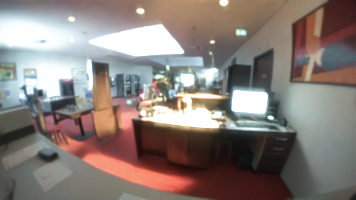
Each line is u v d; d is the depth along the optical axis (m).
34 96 1.351
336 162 0.526
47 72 3.273
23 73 2.317
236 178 1.381
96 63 1.764
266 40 1.943
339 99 0.577
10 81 1.893
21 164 0.299
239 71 2.958
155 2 1.593
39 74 2.947
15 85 2.083
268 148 1.244
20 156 0.340
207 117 1.732
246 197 1.065
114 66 7.489
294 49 1.160
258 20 1.856
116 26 2.340
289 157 1.191
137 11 1.797
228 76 3.160
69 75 4.360
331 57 0.622
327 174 0.582
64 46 2.921
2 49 1.405
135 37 5.071
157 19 2.204
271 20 1.639
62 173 0.357
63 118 2.367
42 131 1.512
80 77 4.999
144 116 1.691
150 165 1.642
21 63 2.180
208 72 16.669
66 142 1.791
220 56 5.712
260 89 2.478
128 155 1.829
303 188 0.813
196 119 1.632
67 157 0.466
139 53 5.817
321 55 0.739
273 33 1.651
